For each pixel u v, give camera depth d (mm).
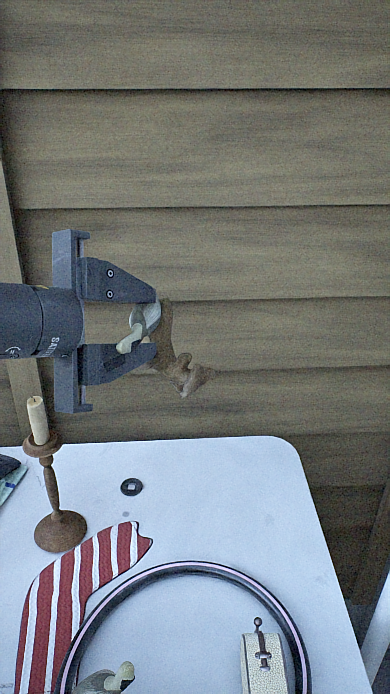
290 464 752
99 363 480
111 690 442
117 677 427
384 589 590
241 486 720
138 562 630
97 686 450
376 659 647
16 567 622
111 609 576
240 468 744
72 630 563
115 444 775
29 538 652
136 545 645
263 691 477
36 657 541
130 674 417
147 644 557
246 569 625
